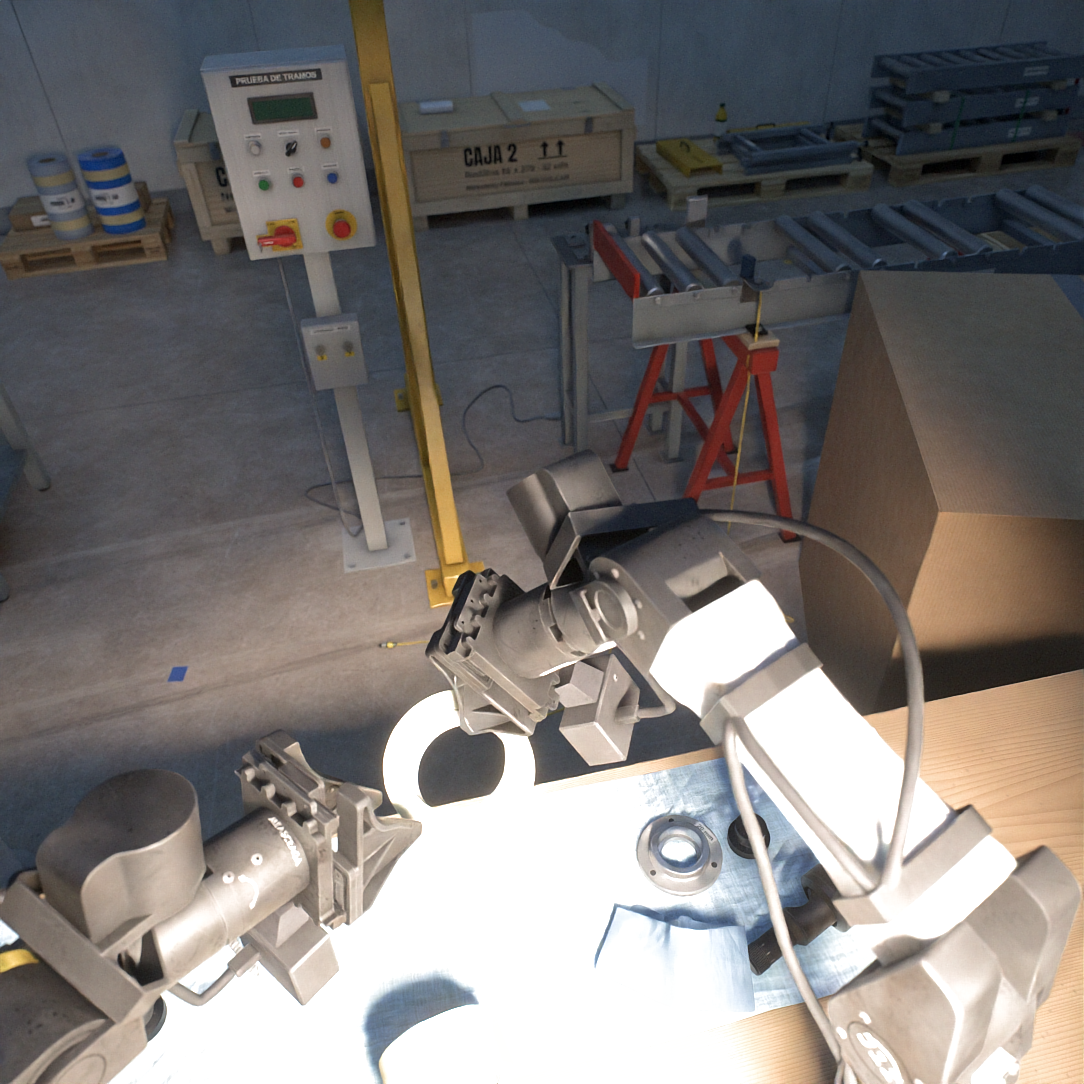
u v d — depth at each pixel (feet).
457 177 15.283
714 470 9.767
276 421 10.901
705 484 8.081
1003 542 4.390
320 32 15.438
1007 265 7.447
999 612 4.690
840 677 6.308
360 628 8.051
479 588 1.969
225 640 7.993
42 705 7.472
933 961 1.160
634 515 1.684
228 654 7.856
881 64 16.735
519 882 3.028
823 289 7.199
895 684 5.166
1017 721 3.482
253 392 11.481
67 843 1.328
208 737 7.146
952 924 1.203
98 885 1.308
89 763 6.988
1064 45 18.537
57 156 14.335
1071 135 18.675
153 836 1.355
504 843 3.145
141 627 8.163
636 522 1.672
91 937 1.330
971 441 4.782
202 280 14.392
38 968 1.393
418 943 2.875
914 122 16.248
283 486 9.824
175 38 15.028
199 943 1.507
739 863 3.052
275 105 5.949
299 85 5.920
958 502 4.374
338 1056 2.621
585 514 1.674
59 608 8.403
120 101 15.438
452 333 12.591
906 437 5.009
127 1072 2.608
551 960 2.818
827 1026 1.559
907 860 1.249
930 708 3.547
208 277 14.479
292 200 6.378
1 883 5.901
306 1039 2.661
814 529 1.474
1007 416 4.961
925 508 4.563
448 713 2.193
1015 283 6.301
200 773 6.877
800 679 1.407
